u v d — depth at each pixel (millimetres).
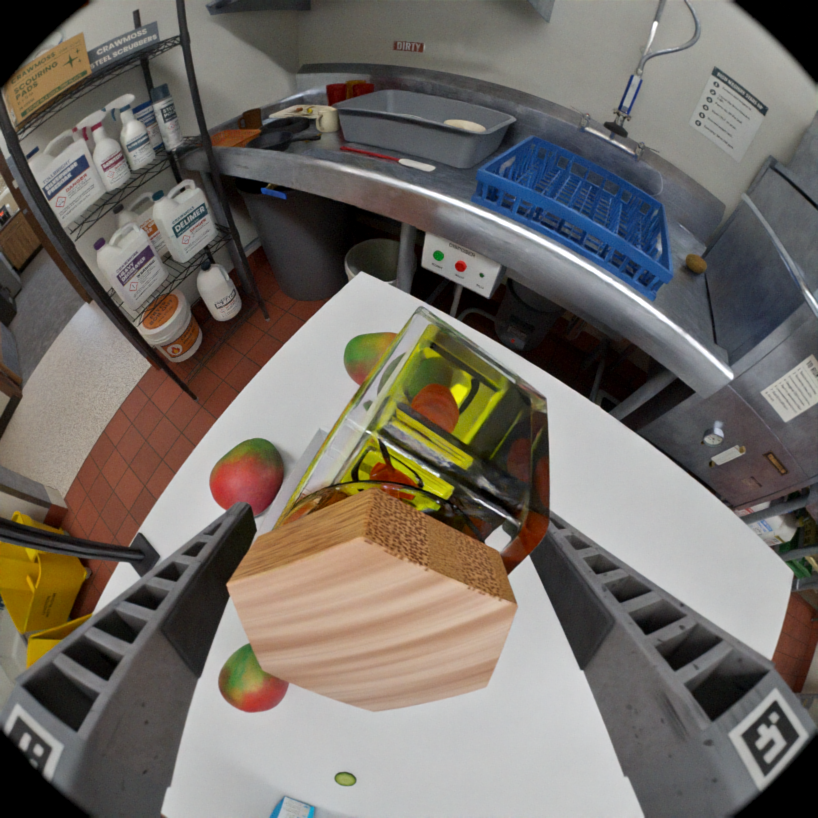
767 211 397
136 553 374
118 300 984
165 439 1260
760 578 428
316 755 298
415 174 780
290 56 849
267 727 311
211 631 55
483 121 853
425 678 53
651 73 433
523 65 657
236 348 1483
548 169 814
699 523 493
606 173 770
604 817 192
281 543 55
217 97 768
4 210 1086
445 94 858
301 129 898
